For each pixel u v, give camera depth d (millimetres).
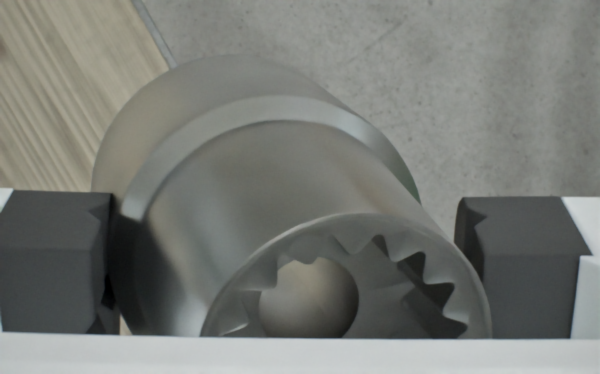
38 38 427
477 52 1289
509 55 1295
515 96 1294
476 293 97
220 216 98
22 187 424
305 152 104
